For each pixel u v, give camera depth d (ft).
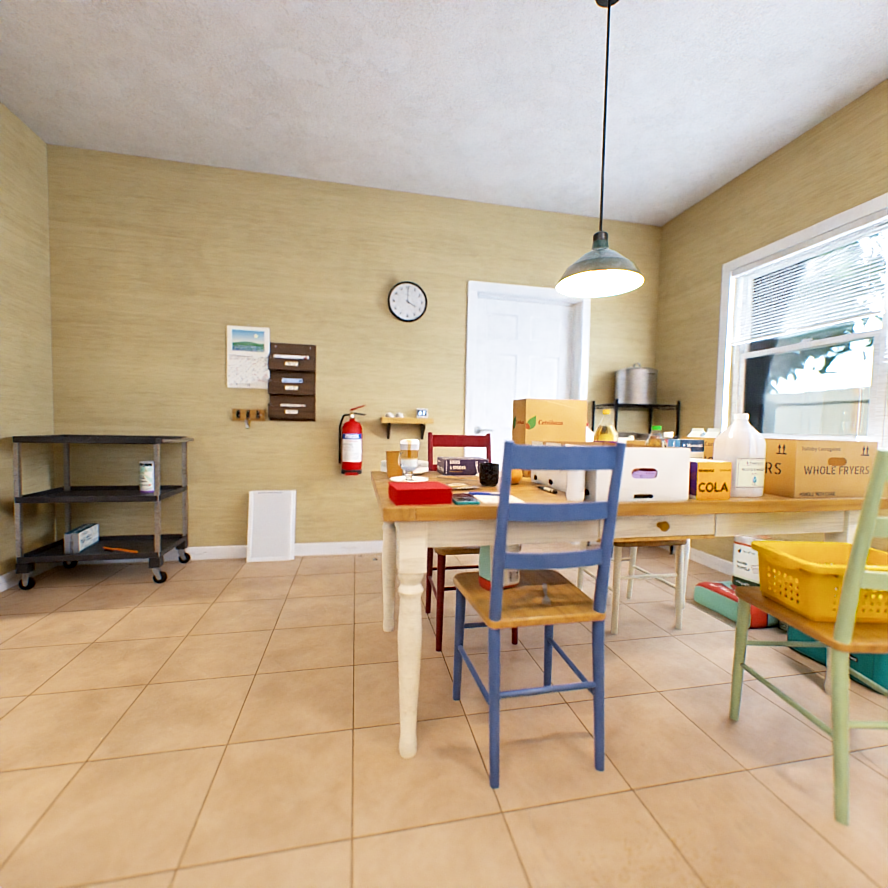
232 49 6.629
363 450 10.667
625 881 3.062
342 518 10.649
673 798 3.762
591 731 4.577
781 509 4.691
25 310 8.465
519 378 11.837
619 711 4.912
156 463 8.283
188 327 9.719
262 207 9.904
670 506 4.399
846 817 3.537
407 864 3.148
